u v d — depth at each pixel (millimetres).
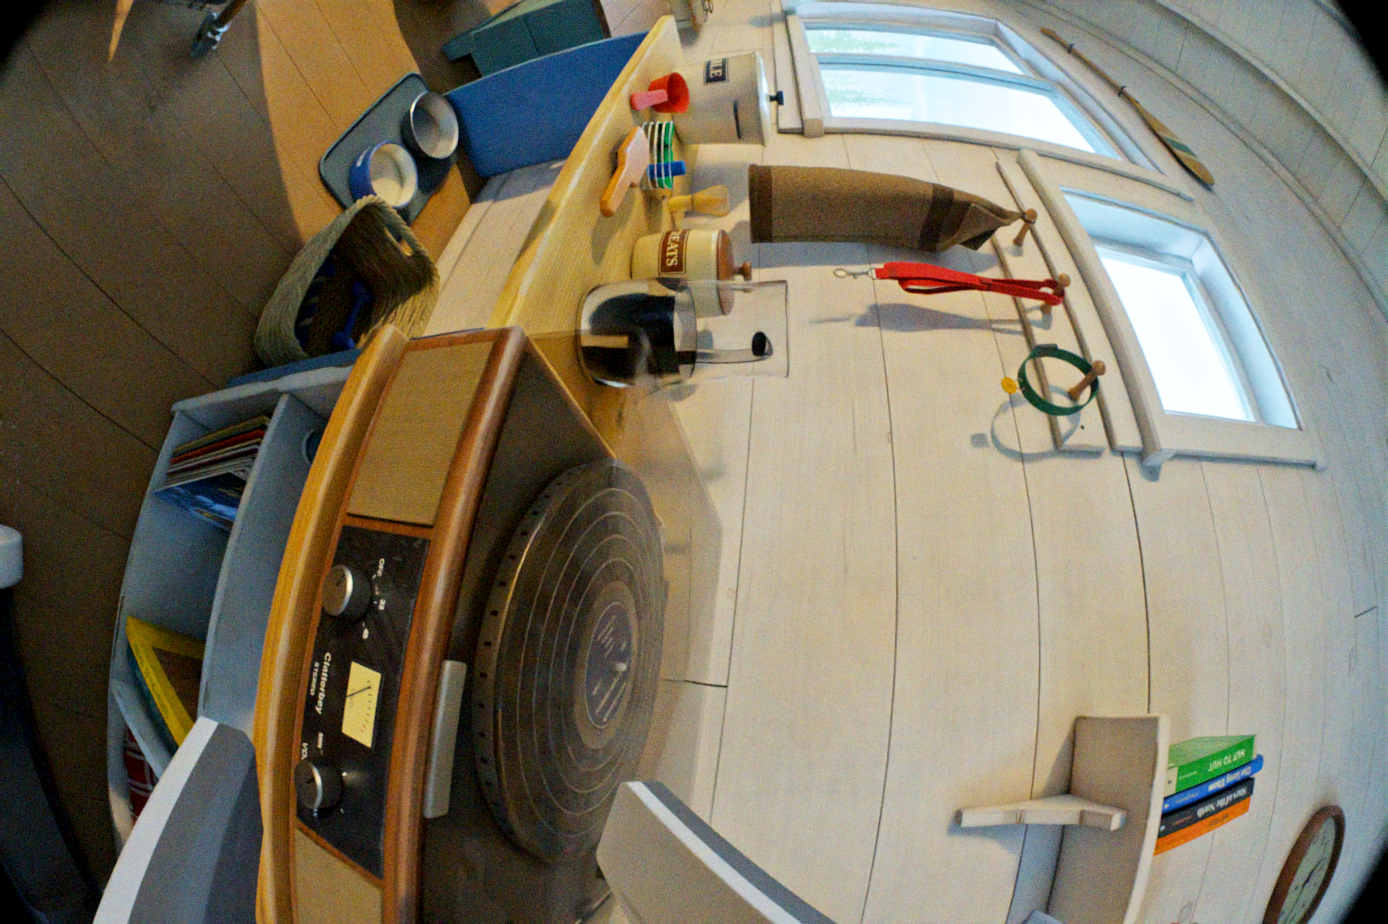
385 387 259
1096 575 472
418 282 815
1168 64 1030
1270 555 367
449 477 218
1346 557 262
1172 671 380
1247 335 550
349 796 155
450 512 209
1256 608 351
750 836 446
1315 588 293
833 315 721
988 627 488
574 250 450
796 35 1231
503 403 242
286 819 159
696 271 582
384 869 139
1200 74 860
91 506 282
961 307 682
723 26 1519
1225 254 586
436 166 950
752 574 581
